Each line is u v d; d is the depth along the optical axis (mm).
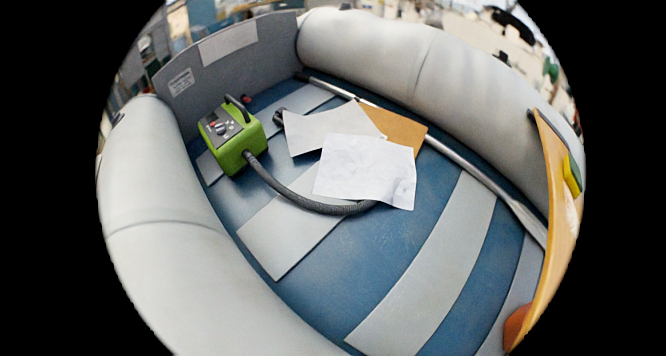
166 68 377
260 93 834
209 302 120
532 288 276
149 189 166
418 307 336
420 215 486
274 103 757
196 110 604
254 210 490
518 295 284
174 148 313
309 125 673
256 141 527
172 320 70
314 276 397
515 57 2127
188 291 111
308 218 472
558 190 137
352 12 618
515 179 467
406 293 360
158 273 98
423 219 479
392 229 466
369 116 681
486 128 456
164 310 71
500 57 392
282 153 606
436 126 680
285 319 180
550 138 216
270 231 448
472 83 434
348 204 496
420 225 469
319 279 394
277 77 854
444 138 656
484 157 558
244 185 535
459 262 391
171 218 168
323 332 315
